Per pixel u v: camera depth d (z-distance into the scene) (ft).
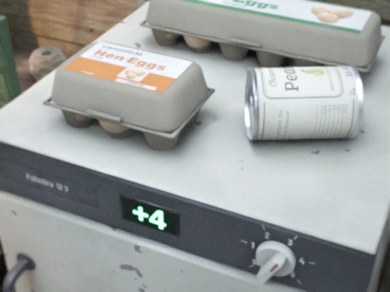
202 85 2.175
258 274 1.883
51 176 2.167
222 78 2.552
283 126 2.057
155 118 2.013
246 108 2.263
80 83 2.086
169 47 2.779
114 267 2.298
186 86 2.072
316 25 2.439
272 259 1.840
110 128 2.131
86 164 2.066
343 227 1.826
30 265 2.516
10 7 4.263
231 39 2.554
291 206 1.901
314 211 1.883
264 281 1.877
